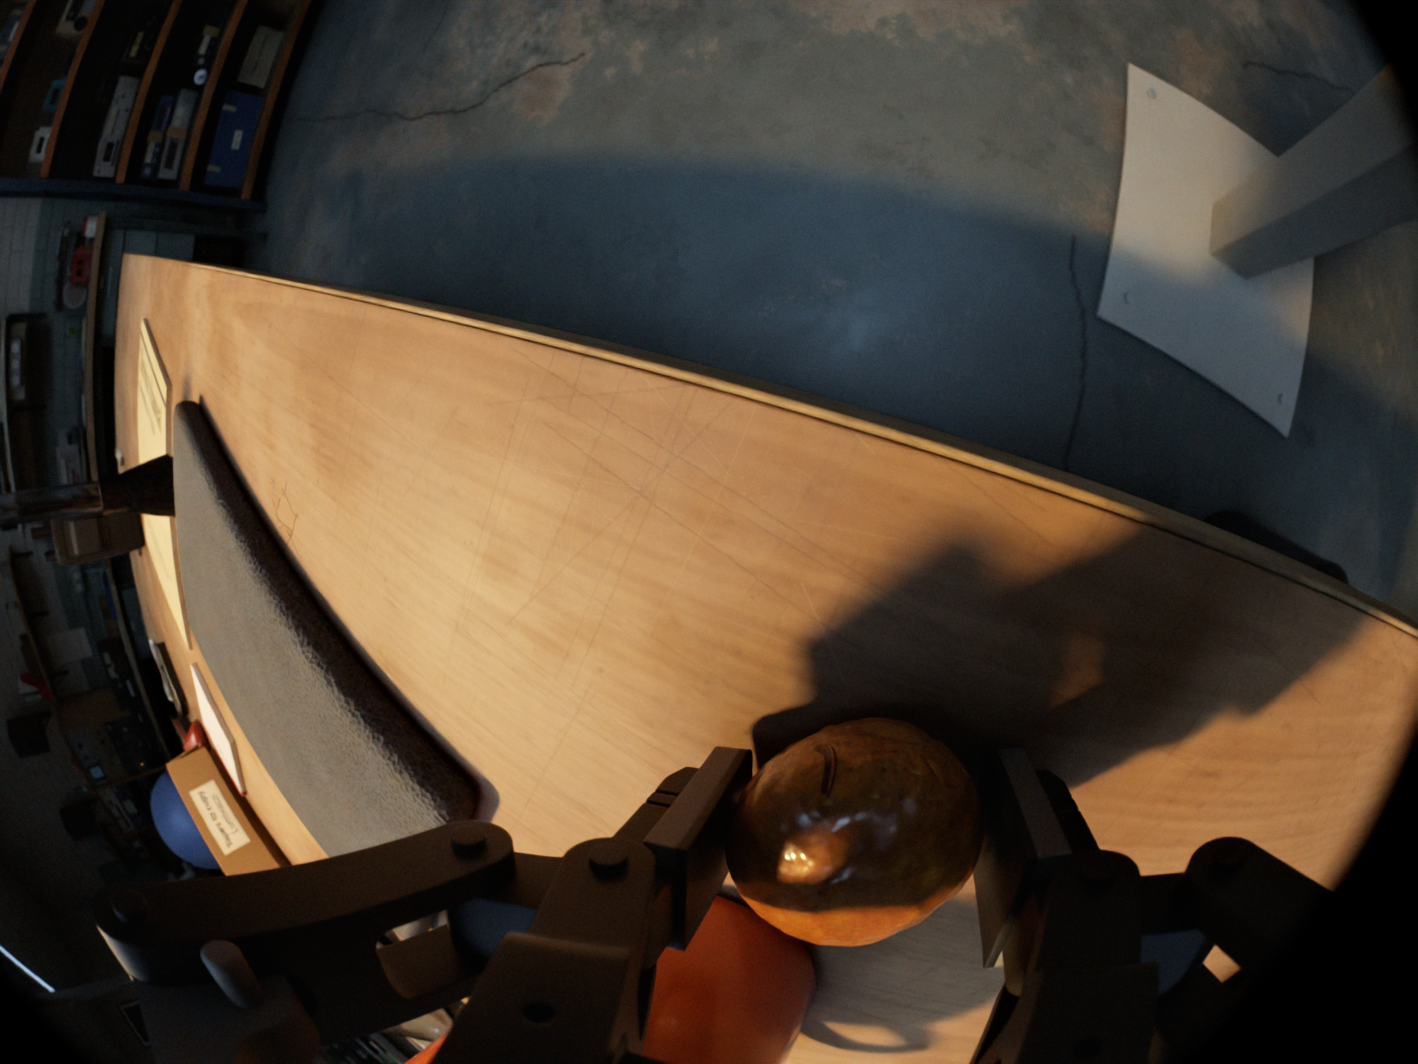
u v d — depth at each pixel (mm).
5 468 1175
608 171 1009
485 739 136
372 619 159
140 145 1488
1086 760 59
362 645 166
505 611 125
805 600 88
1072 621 63
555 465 113
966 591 73
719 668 97
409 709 155
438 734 148
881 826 52
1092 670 61
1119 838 52
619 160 994
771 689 92
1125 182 525
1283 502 386
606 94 996
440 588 137
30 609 1297
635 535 104
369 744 139
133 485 253
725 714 97
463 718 139
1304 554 236
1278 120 276
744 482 92
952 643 75
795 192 831
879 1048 73
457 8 1223
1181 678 50
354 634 168
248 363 204
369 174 1441
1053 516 66
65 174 1167
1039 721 66
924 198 724
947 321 729
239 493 209
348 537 161
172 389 312
